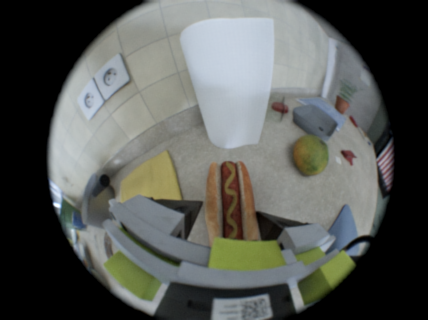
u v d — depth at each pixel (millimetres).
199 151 218
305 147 122
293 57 178
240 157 193
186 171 192
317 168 108
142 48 68
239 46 59
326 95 479
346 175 109
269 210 128
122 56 52
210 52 68
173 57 121
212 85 106
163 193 163
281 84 275
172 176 183
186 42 60
